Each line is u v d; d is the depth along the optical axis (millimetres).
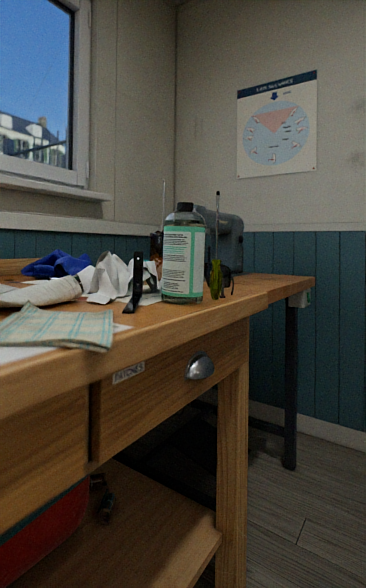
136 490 1080
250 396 1943
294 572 1013
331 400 1699
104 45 1760
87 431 474
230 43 2066
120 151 1858
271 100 1907
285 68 1870
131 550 867
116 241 1828
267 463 1522
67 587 772
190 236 714
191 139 2214
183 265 714
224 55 2088
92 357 419
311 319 1762
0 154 1333
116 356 454
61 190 1429
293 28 1849
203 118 2165
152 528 936
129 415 515
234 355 828
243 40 2017
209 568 1022
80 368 404
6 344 407
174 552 863
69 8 1652
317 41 1776
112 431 486
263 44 1946
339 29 1716
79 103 1652
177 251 719
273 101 1900
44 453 395
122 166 1871
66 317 552
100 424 468
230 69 2063
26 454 377
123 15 1877
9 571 703
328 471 1473
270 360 1881
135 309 636
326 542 1118
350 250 1664
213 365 684
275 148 1888
